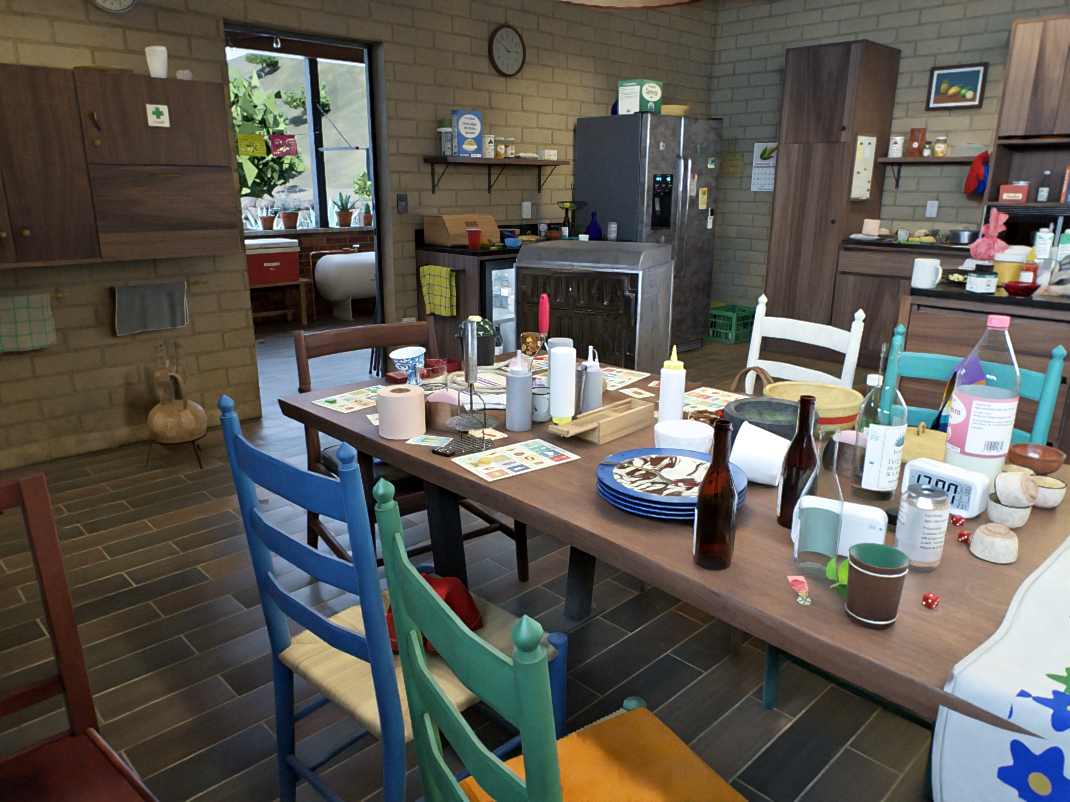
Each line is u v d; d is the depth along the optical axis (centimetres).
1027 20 454.5
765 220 665.9
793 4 613.0
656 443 157.9
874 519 116.3
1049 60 450.7
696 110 670.2
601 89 583.8
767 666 197.1
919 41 554.0
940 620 102.7
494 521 270.6
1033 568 116.7
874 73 541.2
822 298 577.3
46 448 370.4
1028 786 83.9
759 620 105.2
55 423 370.7
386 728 124.3
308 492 115.5
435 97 482.2
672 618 241.8
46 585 120.4
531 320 433.0
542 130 550.4
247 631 233.6
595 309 415.3
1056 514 135.8
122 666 216.4
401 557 89.5
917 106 562.9
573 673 214.6
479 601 165.5
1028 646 96.5
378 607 116.6
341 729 192.1
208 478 352.8
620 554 123.7
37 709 198.7
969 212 551.9
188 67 379.4
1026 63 458.9
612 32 579.2
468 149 489.6
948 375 194.9
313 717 196.4
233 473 135.3
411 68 466.1
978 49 529.0
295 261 705.0
